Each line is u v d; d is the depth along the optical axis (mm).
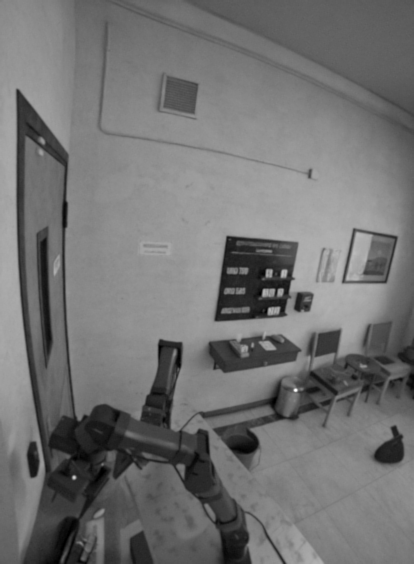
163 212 1827
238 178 1959
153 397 806
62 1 991
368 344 3092
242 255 2134
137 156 1656
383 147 2436
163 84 1557
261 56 1725
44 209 951
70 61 1216
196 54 1586
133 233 1791
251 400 2691
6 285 546
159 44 1490
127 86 1502
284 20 1450
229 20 1501
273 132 1954
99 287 1803
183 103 1646
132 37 1426
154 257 1893
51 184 1055
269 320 2458
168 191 1798
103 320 1877
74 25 1287
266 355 2145
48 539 663
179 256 1961
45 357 968
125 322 1945
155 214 1810
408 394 3096
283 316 2414
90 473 501
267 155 1991
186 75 1607
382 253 2843
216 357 2172
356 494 1803
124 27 1396
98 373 1973
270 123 1924
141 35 1440
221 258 2093
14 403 568
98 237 1710
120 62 1445
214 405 2515
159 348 990
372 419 2624
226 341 2301
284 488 1822
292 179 2134
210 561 642
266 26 1520
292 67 1821
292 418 2539
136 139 1621
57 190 1226
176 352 962
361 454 2167
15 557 589
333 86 1996
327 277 2582
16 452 561
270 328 2492
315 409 2753
